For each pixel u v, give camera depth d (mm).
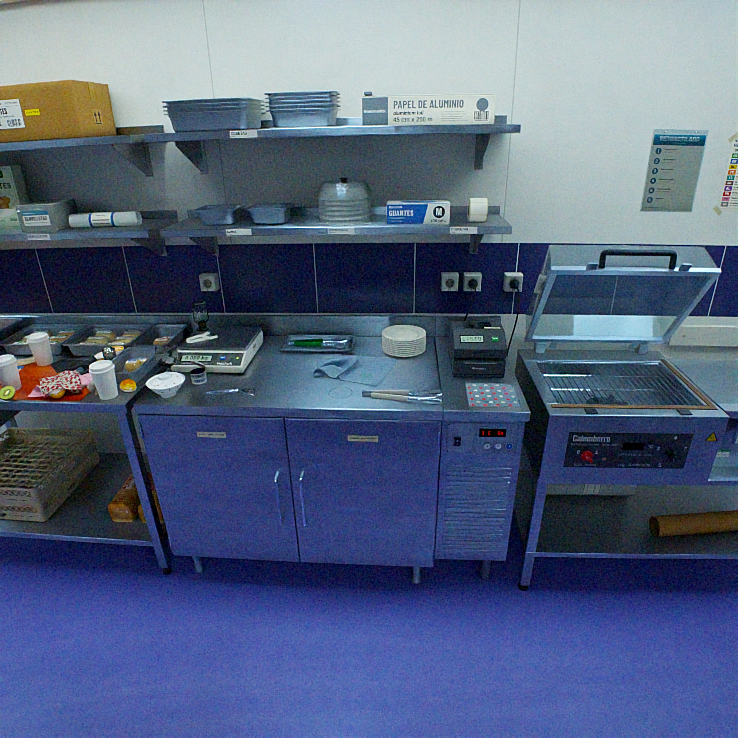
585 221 2131
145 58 1974
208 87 2008
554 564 2268
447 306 2339
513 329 2168
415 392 1849
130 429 1921
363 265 2284
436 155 2063
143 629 1997
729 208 2058
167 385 1834
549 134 1997
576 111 1953
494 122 1983
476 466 1905
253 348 2174
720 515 2077
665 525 2055
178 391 1922
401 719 1670
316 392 1894
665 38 1818
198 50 1951
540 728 1626
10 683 1775
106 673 1822
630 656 1845
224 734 1630
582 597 2099
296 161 2111
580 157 2024
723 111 1907
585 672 1797
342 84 1973
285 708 1710
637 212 2098
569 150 2016
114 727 1644
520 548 2363
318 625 2012
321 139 2067
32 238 2022
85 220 2060
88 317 2449
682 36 1810
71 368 2074
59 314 2495
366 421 1795
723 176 2009
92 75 2012
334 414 1792
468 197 2125
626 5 1784
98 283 2409
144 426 1874
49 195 2239
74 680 1794
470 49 1888
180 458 1926
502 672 1812
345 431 1819
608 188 2067
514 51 1880
